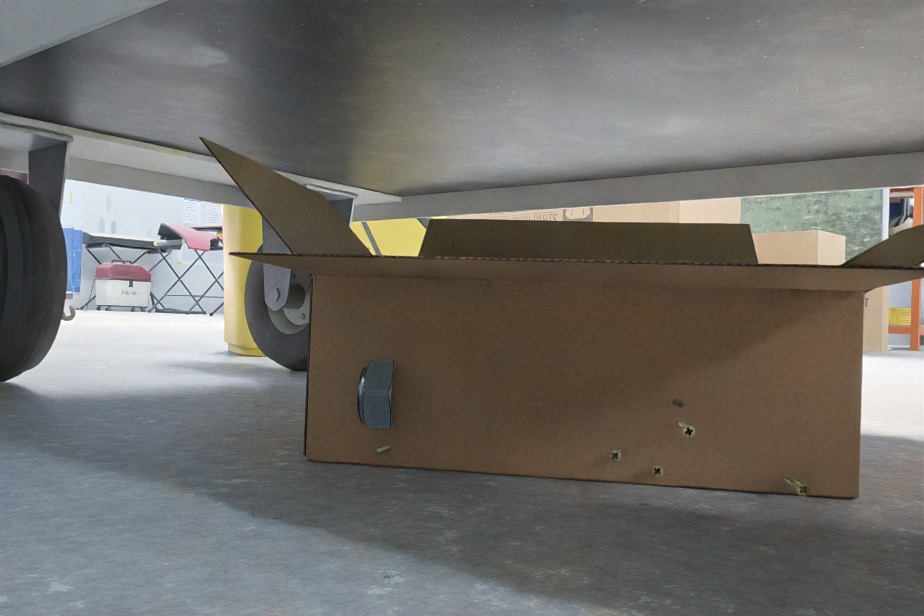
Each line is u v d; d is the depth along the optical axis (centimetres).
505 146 84.9
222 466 44.3
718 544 32.2
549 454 44.3
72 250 942.0
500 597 25.1
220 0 47.5
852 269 31.4
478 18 48.9
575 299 44.3
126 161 97.8
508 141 82.5
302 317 114.7
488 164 95.2
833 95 61.9
